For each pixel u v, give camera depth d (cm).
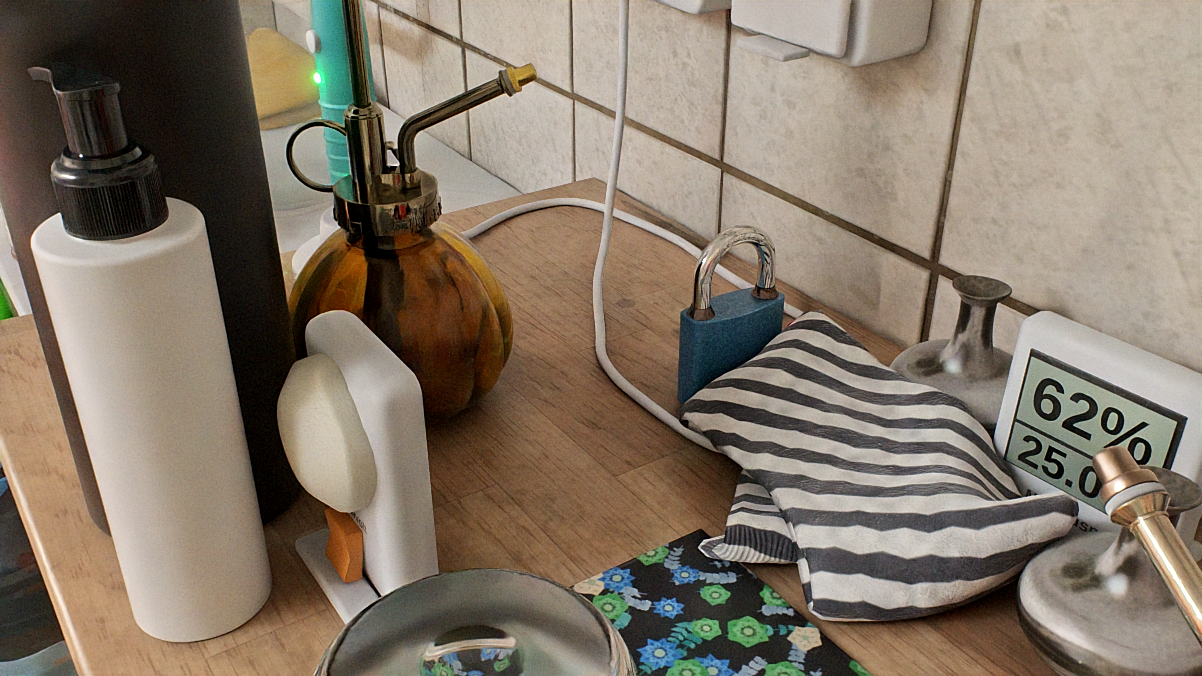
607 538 43.2
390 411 35.2
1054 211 46.9
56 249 31.9
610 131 73.3
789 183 60.1
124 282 31.8
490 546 42.9
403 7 94.5
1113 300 45.8
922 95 50.9
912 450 42.8
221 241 38.1
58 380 40.2
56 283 32.0
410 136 45.8
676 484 46.2
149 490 35.3
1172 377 38.3
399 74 99.1
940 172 51.3
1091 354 40.1
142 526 36.1
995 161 48.6
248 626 39.3
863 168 55.2
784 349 48.3
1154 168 42.8
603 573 41.2
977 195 49.9
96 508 42.7
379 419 35.2
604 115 73.4
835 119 55.9
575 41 73.7
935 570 38.0
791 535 40.8
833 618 38.8
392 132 96.7
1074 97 44.7
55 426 50.0
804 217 59.8
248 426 41.5
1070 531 42.6
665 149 68.7
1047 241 47.6
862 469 42.2
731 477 46.6
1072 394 40.8
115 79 34.1
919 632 38.9
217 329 34.9
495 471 47.0
